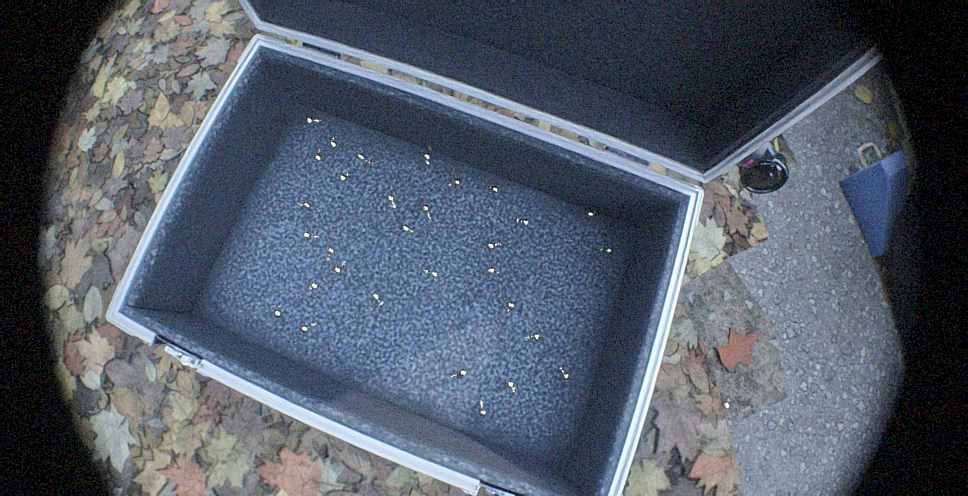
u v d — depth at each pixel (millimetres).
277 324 462
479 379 459
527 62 400
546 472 407
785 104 266
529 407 453
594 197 473
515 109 404
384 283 479
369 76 422
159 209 383
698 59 321
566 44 366
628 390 364
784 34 262
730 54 301
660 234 426
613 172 409
